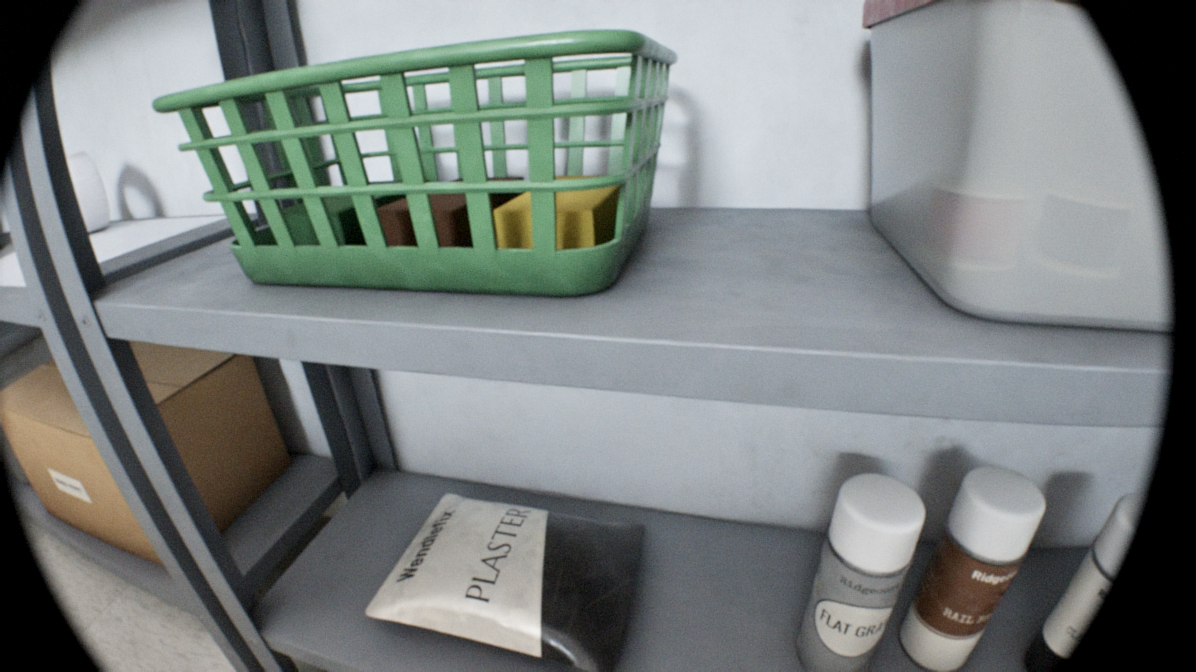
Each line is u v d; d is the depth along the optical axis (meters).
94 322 0.340
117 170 0.667
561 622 0.447
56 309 0.362
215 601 0.518
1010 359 0.193
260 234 0.362
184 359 0.639
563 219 0.287
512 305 0.277
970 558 0.361
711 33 0.420
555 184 0.242
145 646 0.597
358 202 0.277
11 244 0.644
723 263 0.319
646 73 0.263
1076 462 0.482
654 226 0.412
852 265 0.303
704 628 0.485
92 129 0.649
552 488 0.689
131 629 0.619
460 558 0.507
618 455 0.636
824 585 0.396
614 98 0.400
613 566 0.509
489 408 0.659
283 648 0.493
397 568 0.529
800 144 0.439
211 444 0.611
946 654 0.399
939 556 0.392
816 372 0.215
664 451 0.615
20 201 0.322
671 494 0.640
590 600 0.468
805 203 0.458
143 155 0.641
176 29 0.547
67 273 0.328
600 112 0.224
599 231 0.299
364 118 0.458
